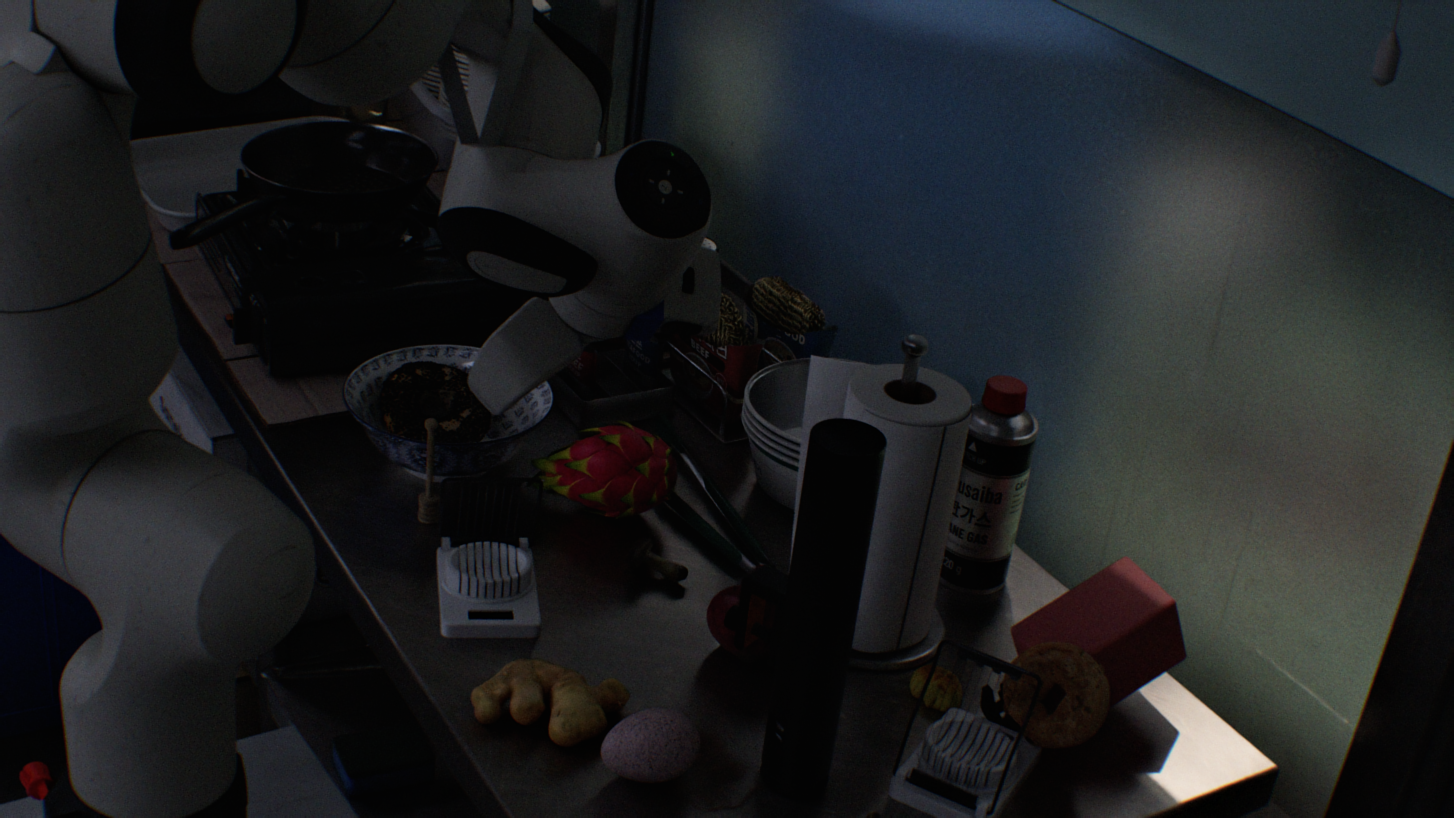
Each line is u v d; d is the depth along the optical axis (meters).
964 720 1.527
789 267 2.503
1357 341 4.497
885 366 1.619
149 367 0.976
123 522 1.015
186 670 1.048
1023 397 1.685
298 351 1.959
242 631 1.012
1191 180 5.392
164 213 2.240
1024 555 1.834
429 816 1.950
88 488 1.032
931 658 1.663
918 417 1.543
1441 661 1.401
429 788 1.990
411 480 1.837
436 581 1.688
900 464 1.553
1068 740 1.509
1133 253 4.831
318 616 2.230
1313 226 5.060
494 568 1.675
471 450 1.768
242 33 0.868
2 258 0.895
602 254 1.244
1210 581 3.436
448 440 1.832
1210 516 3.646
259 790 1.375
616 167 1.215
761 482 1.870
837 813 1.462
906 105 2.304
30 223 0.887
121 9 0.852
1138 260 3.983
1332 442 3.991
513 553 1.682
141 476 1.028
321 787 1.387
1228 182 5.418
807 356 2.002
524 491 1.842
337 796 1.380
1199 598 3.380
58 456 1.028
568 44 1.264
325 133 2.199
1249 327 4.494
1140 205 5.154
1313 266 4.905
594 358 1.945
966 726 1.526
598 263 1.256
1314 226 5.058
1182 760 1.564
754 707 1.573
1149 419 3.997
